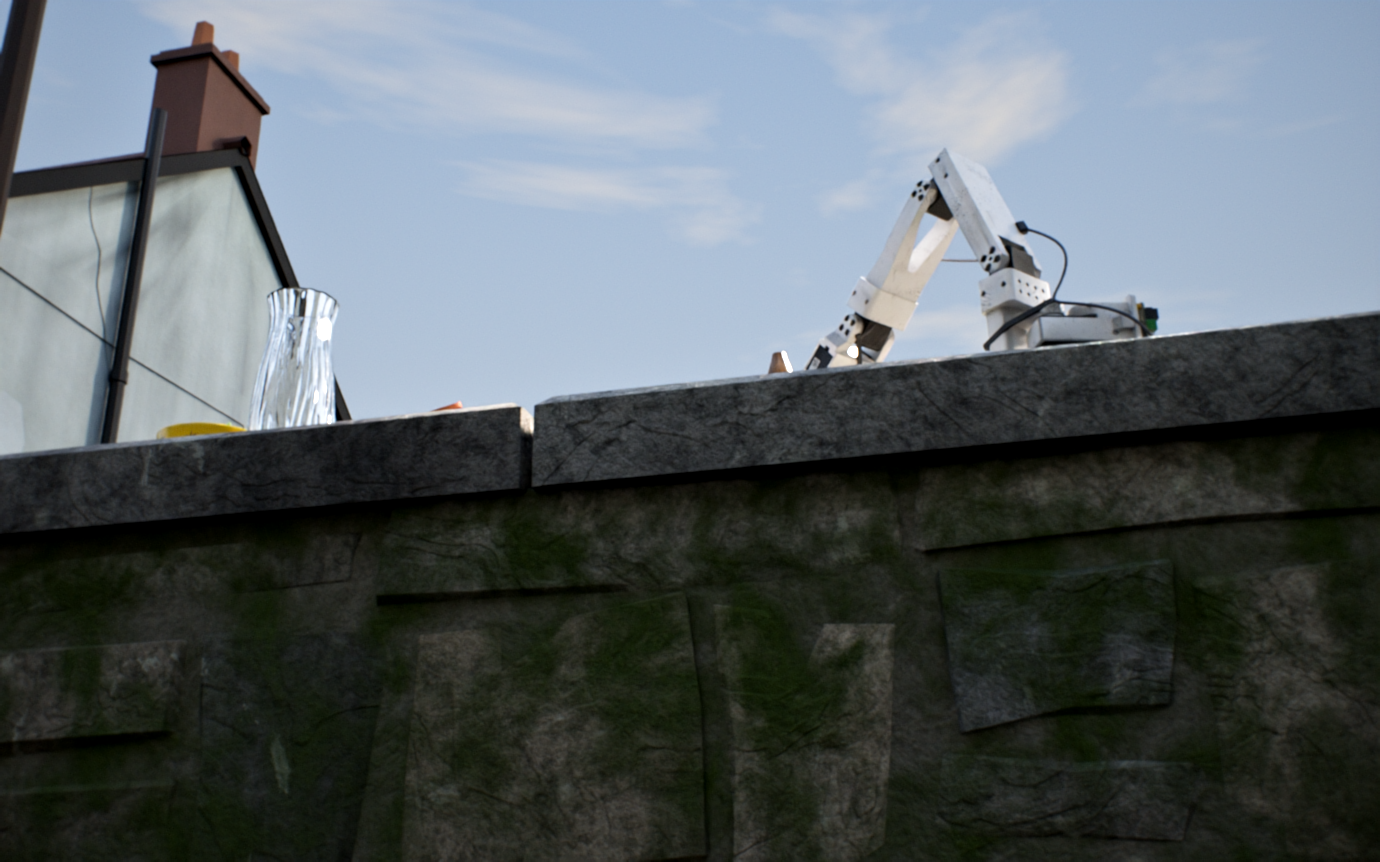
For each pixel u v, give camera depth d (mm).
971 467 843
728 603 853
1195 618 781
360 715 883
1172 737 761
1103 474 820
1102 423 815
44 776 925
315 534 945
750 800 800
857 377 865
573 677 856
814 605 839
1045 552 817
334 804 861
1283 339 806
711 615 853
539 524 897
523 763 842
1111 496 813
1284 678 755
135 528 1218
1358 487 781
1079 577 797
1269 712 750
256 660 918
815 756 803
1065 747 772
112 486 976
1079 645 784
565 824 821
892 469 860
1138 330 983
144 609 956
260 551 945
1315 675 751
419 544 910
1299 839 726
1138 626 782
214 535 965
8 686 953
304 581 932
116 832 896
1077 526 813
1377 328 796
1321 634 759
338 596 922
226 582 947
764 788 801
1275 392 796
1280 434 807
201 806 885
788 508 863
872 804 786
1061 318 989
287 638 919
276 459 951
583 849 813
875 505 850
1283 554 783
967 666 794
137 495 968
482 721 862
